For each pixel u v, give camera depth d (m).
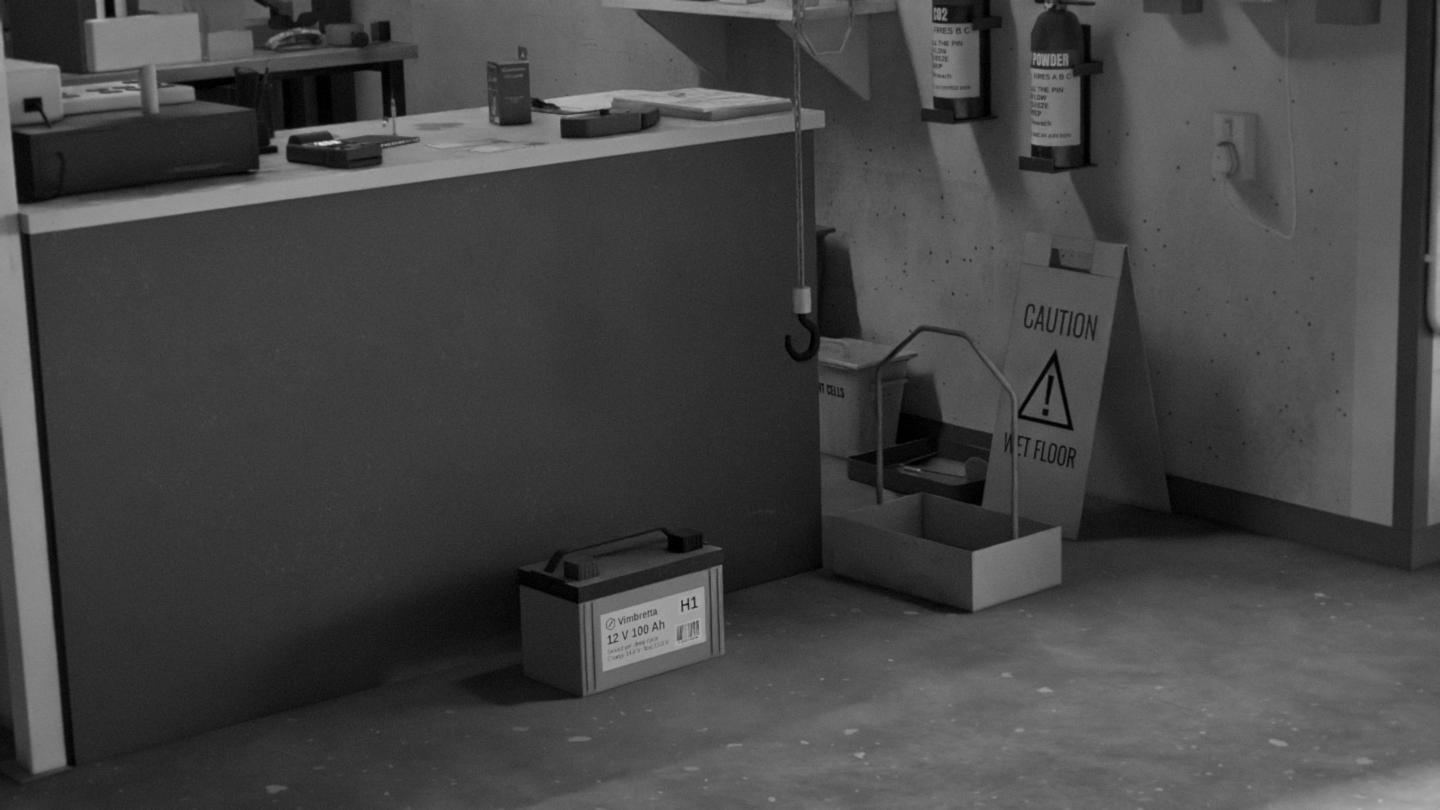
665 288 5.076
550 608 4.741
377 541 4.756
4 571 4.365
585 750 4.461
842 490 6.031
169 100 4.673
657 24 6.536
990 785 4.256
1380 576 5.283
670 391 5.123
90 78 6.466
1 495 4.324
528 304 4.881
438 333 4.768
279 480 4.610
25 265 4.281
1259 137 5.432
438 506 4.827
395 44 7.034
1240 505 5.625
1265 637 4.935
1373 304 5.281
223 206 4.434
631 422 5.075
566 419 4.977
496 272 4.826
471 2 7.518
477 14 7.505
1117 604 5.154
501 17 7.418
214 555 4.553
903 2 6.170
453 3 7.588
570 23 7.175
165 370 4.439
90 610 4.422
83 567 4.401
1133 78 5.667
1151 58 5.619
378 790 4.309
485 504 4.892
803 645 4.966
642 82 6.975
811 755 4.408
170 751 4.512
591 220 4.941
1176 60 5.568
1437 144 5.121
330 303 4.618
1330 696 4.615
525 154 4.798
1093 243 5.596
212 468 4.524
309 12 6.936
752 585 5.334
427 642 4.859
